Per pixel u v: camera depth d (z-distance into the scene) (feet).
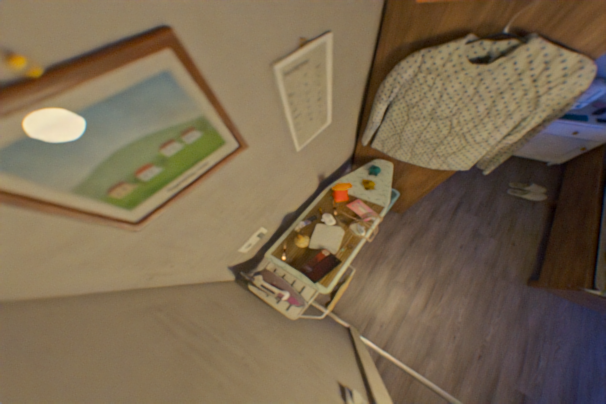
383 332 4.408
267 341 1.901
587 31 1.524
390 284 4.953
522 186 5.934
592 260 3.679
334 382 1.835
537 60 1.671
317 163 3.139
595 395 3.449
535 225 5.264
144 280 1.616
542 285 4.152
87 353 0.919
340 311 4.771
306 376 1.687
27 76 0.647
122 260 1.340
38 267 0.981
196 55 0.986
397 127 3.032
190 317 1.612
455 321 4.333
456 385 3.767
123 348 1.039
